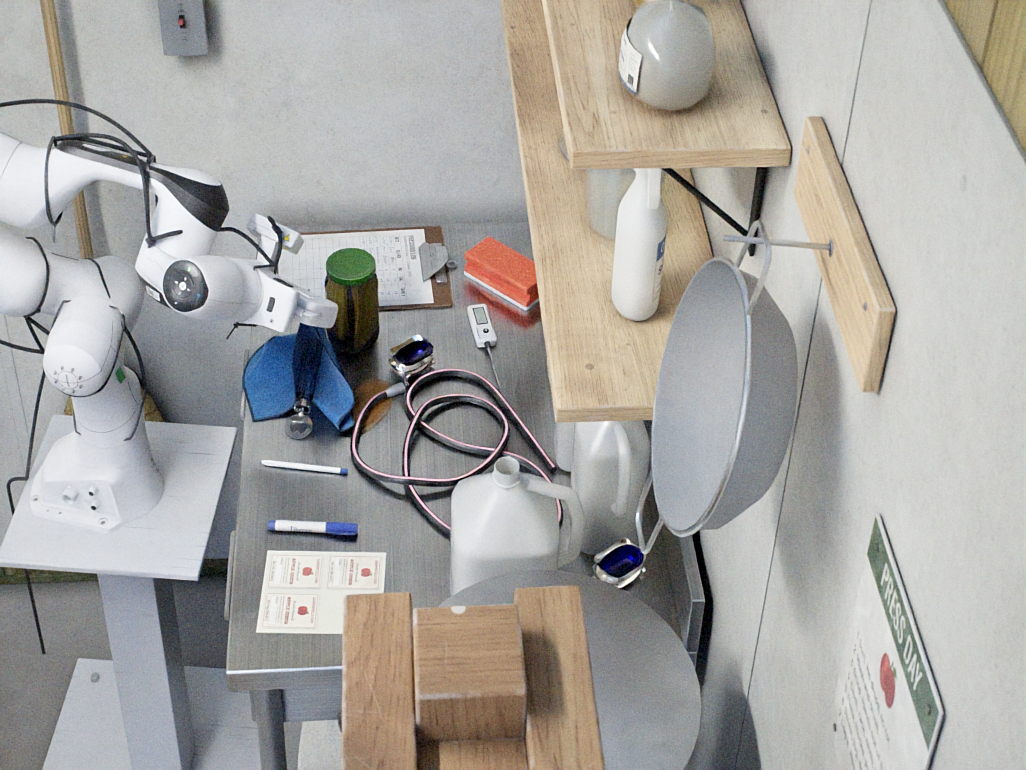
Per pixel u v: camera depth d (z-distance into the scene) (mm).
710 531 2280
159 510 2726
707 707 2331
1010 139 1153
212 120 2896
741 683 2098
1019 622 1162
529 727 1290
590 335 2069
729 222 1942
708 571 2301
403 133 2948
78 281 2514
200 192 2331
